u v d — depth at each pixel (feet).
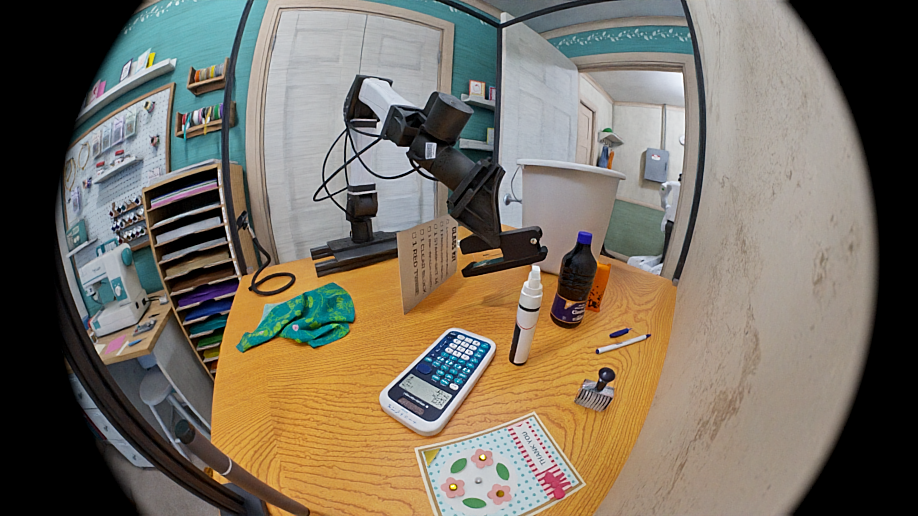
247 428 0.485
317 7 1.746
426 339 1.149
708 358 0.354
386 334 1.159
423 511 0.406
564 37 3.987
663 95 5.631
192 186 1.240
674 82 4.318
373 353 1.021
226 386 0.607
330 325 1.099
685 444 0.228
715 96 0.628
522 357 0.968
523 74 3.179
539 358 1.035
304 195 3.036
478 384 0.896
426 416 0.690
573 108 4.442
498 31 2.434
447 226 1.616
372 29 2.515
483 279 1.797
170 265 1.300
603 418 0.687
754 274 0.236
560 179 1.549
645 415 0.648
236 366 0.733
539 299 0.861
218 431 0.401
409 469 0.536
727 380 0.211
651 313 1.332
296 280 1.614
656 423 0.480
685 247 1.611
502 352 1.079
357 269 1.868
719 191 0.677
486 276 1.846
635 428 0.607
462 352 1.002
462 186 1.072
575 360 1.006
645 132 7.719
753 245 0.262
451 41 3.372
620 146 8.940
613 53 3.266
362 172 1.753
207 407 1.427
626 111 8.065
